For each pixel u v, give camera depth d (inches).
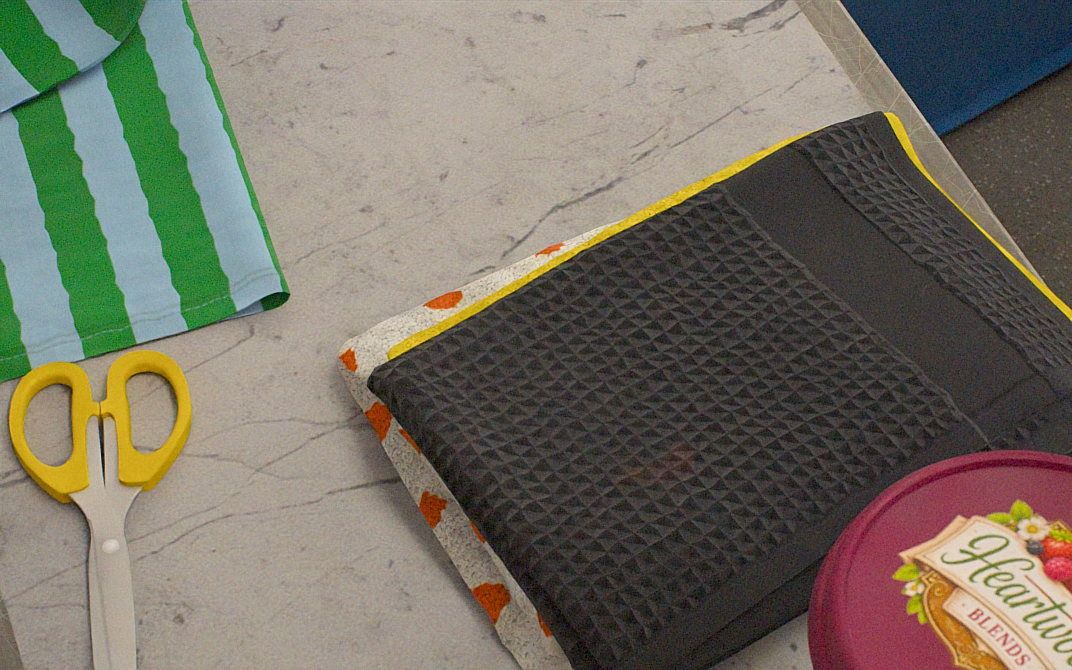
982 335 31.95
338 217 35.46
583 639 29.31
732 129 36.47
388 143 36.44
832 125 34.42
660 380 31.57
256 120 36.82
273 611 30.93
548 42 37.82
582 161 36.10
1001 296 32.77
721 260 32.92
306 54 37.76
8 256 34.85
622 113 36.75
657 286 32.64
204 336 34.00
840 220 33.35
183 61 37.18
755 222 33.32
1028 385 31.52
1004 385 31.47
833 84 37.05
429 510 31.67
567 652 29.49
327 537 31.68
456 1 38.50
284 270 34.79
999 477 26.49
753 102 36.84
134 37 37.82
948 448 30.90
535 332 32.13
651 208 33.69
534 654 30.04
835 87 37.01
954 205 34.23
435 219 35.39
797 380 31.52
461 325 32.16
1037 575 25.63
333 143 36.46
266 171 36.11
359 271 34.75
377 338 32.86
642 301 32.47
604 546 29.84
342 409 33.08
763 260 32.91
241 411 33.10
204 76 36.91
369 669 30.33
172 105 36.70
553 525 30.06
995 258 33.57
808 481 30.50
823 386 31.44
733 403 31.29
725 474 30.53
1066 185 86.04
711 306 32.39
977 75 87.42
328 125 36.72
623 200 35.55
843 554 25.72
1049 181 86.19
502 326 32.15
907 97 36.91
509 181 35.86
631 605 29.47
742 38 37.78
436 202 35.61
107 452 32.50
